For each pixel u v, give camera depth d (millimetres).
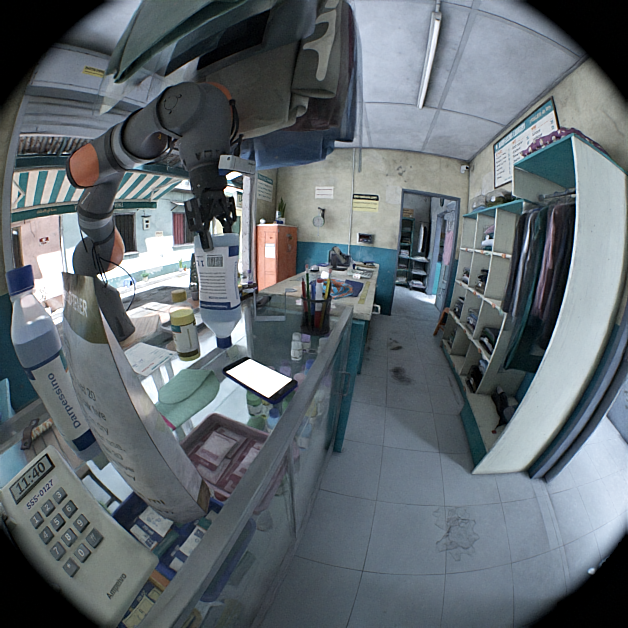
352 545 635
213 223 7657
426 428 1338
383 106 1543
